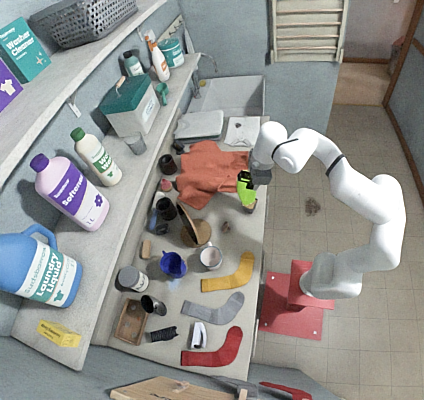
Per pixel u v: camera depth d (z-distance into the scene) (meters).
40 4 0.528
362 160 2.178
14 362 0.362
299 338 1.491
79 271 0.565
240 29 1.538
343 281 0.654
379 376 1.223
